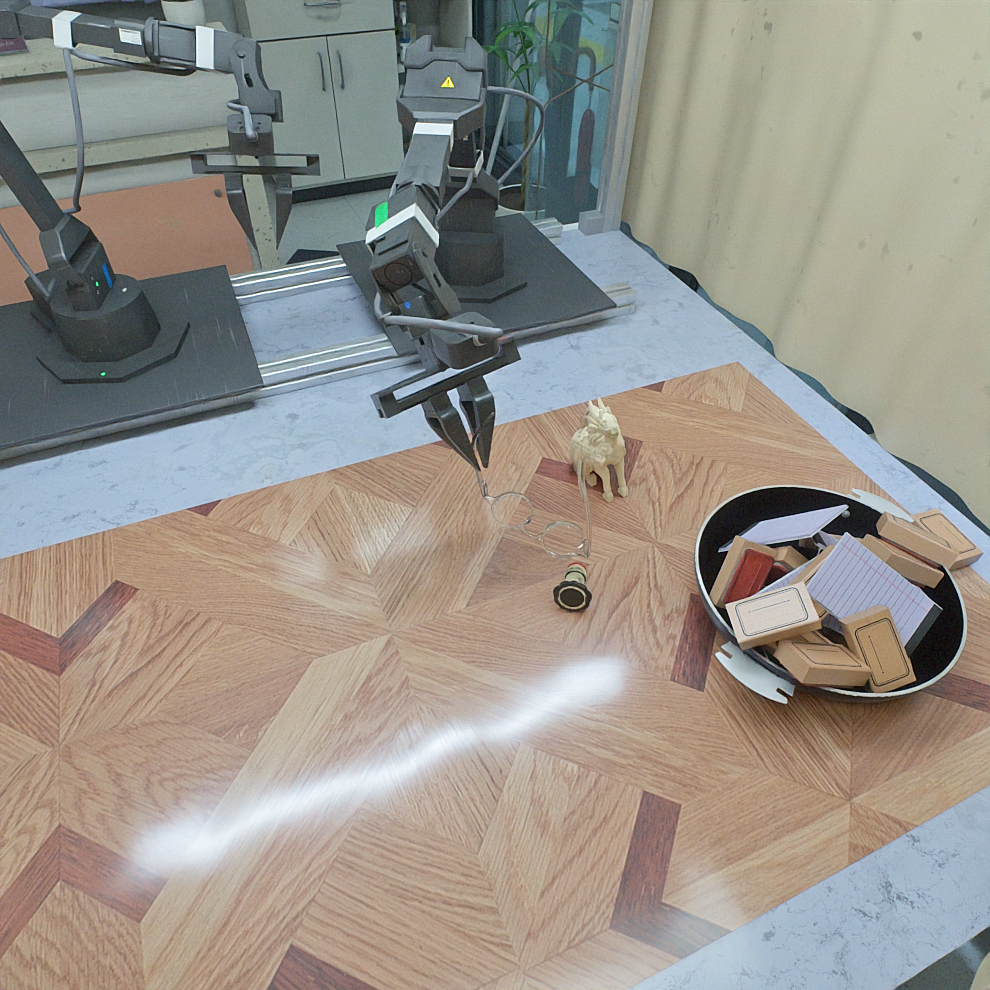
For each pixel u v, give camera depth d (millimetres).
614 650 737
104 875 576
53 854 586
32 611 758
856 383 1008
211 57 769
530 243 1290
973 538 857
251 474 916
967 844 604
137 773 636
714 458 950
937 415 894
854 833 609
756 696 701
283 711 682
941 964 1210
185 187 1613
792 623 642
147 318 1012
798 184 1017
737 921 560
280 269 1220
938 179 808
